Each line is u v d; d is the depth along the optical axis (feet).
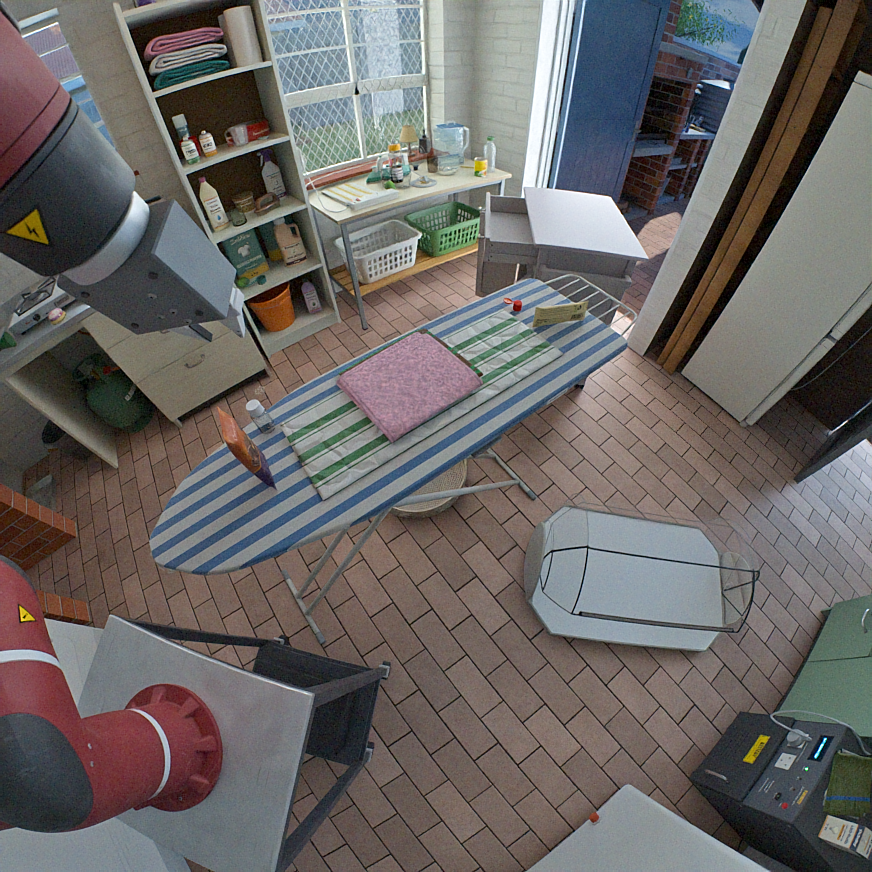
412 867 2.684
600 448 5.635
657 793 2.972
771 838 1.805
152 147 3.844
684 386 6.361
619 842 2.218
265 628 4.223
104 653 1.561
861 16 1.558
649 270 8.690
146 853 2.164
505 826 2.932
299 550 4.822
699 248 4.642
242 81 3.885
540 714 3.638
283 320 6.725
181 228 0.568
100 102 2.967
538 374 2.677
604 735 3.437
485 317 3.045
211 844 1.082
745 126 3.075
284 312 6.606
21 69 0.204
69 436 5.131
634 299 7.889
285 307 6.552
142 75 2.579
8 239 0.322
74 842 1.653
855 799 1.424
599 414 6.007
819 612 3.896
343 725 2.881
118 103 3.124
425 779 3.266
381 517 3.423
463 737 3.530
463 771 3.311
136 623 1.825
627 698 3.653
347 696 2.980
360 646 4.134
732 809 2.235
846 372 4.989
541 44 4.366
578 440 5.727
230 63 3.397
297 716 1.477
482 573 4.630
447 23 4.631
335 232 6.939
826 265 3.331
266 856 1.081
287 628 4.235
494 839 2.852
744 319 4.784
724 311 5.017
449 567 4.685
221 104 3.975
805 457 5.401
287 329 6.916
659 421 5.910
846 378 5.033
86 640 3.445
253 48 3.108
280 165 5.148
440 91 5.790
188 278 0.609
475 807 3.072
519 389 2.598
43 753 0.546
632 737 3.386
